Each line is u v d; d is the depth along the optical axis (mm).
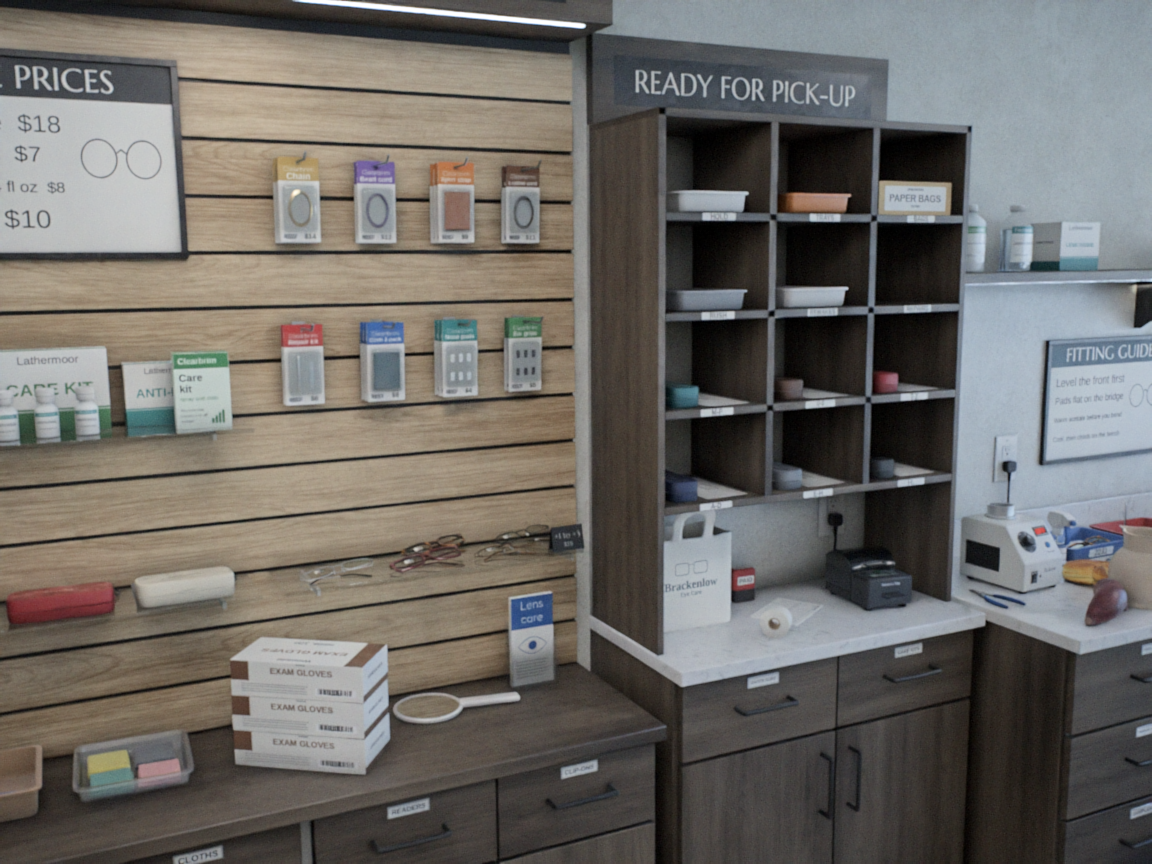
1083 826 2385
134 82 1904
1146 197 3081
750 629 2360
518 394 2303
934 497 2543
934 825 2500
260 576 2117
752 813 2263
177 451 2021
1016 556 2586
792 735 2282
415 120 2132
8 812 1769
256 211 2026
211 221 1994
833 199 2267
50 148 1861
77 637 1988
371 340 2089
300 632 2166
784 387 2286
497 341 2267
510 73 2204
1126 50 2971
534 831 2041
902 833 2459
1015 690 2443
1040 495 3036
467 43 2169
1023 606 2500
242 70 1983
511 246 2253
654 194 2082
